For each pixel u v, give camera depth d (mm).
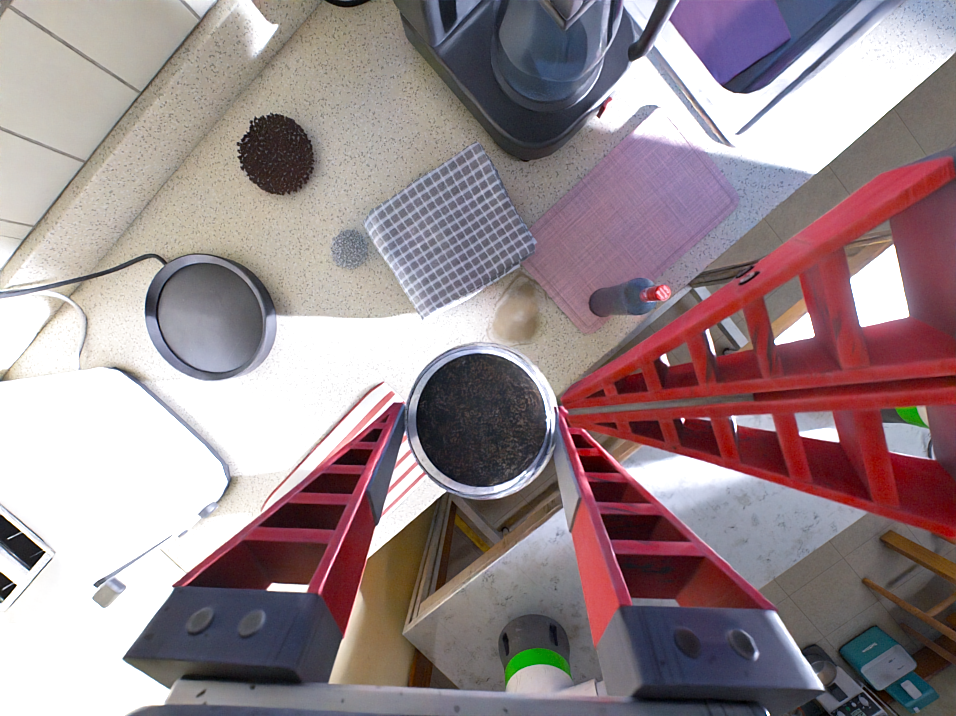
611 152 422
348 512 85
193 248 457
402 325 464
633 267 441
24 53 283
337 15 411
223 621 63
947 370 50
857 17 393
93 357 483
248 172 425
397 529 509
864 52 400
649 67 409
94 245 440
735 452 75
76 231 410
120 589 354
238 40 377
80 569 321
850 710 1402
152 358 481
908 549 1351
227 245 455
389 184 438
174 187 446
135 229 455
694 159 420
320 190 441
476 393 130
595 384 91
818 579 1483
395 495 497
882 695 1496
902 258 62
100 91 338
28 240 392
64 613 406
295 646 60
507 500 1469
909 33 396
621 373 85
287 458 497
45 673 365
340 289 459
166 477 411
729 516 646
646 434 88
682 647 59
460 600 688
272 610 64
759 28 542
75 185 381
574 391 97
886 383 58
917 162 53
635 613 64
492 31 372
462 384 131
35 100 309
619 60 372
